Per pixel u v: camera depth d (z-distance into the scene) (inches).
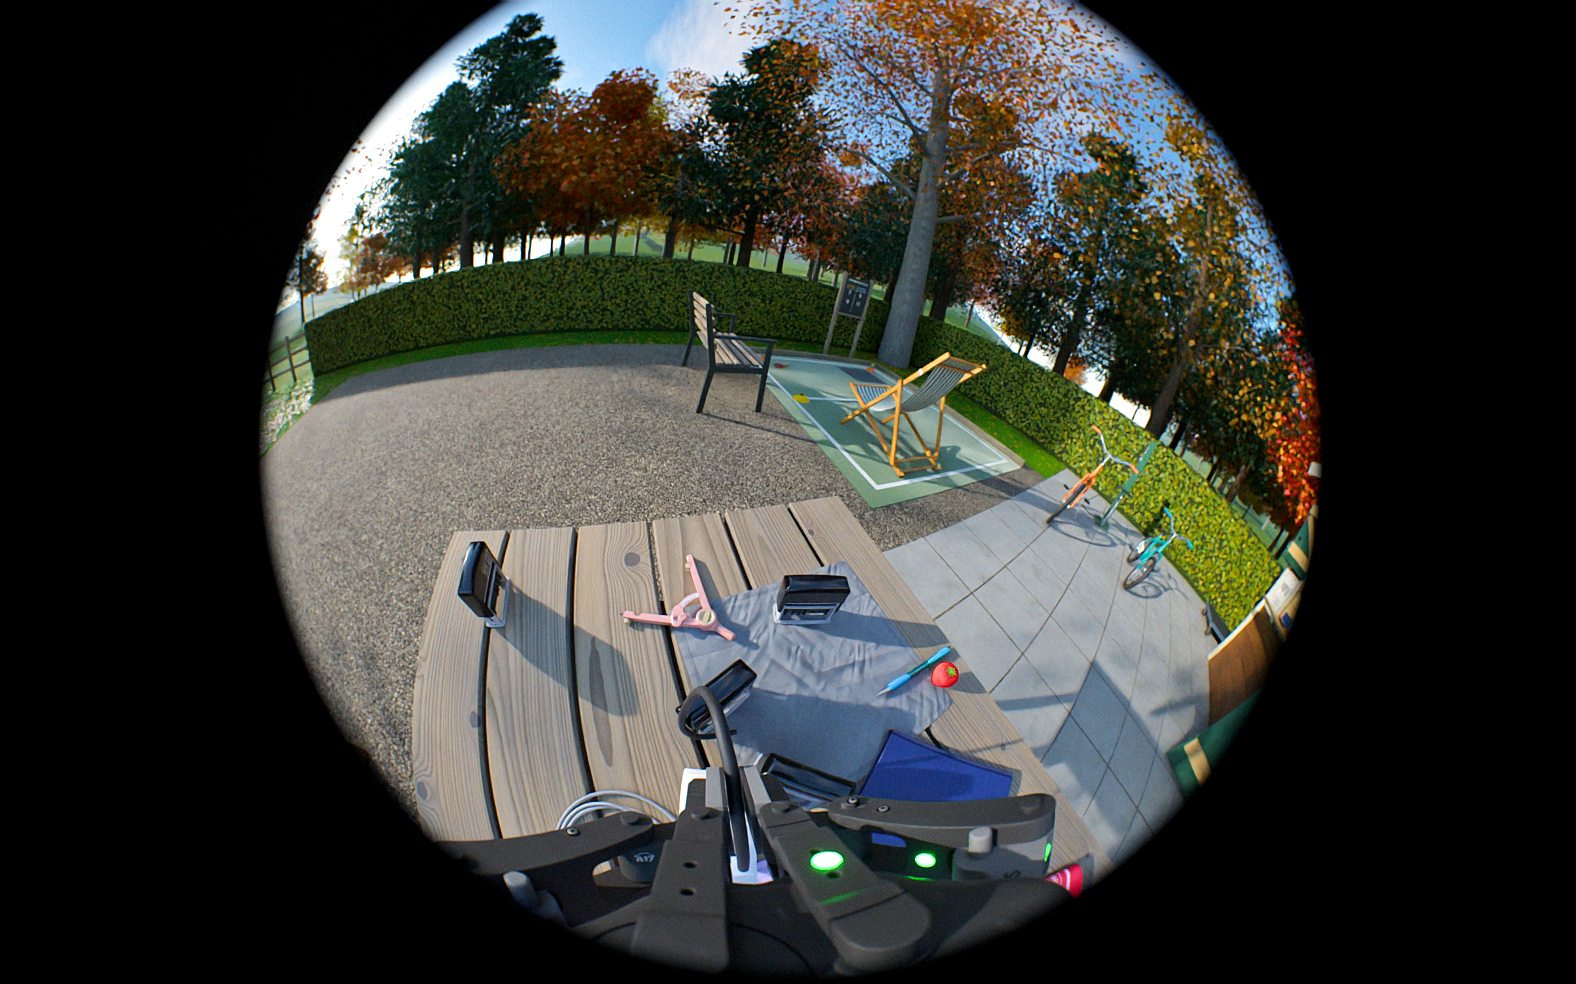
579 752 5.68
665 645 10.93
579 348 126.29
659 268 152.61
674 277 159.38
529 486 49.43
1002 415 180.56
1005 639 42.02
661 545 15.57
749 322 198.92
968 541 66.13
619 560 13.90
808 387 134.56
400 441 40.37
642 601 12.40
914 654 12.57
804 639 12.71
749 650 11.71
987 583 54.58
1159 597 49.46
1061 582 56.36
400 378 63.20
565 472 56.29
